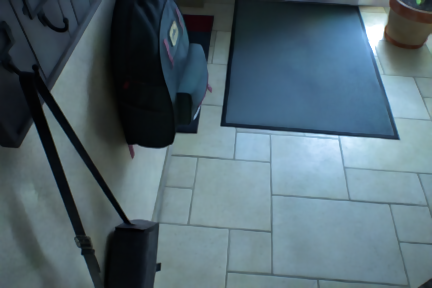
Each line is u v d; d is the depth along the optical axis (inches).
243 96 75.38
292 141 67.81
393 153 66.02
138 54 28.58
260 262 52.63
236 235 55.40
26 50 17.72
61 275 24.81
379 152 66.16
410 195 60.13
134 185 42.66
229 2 100.67
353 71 80.97
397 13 81.73
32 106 17.36
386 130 69.38
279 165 64.15
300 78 79.26
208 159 64.94
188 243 54.52
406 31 83.46
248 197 59.83
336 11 97.60
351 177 62.51
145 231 34.90
